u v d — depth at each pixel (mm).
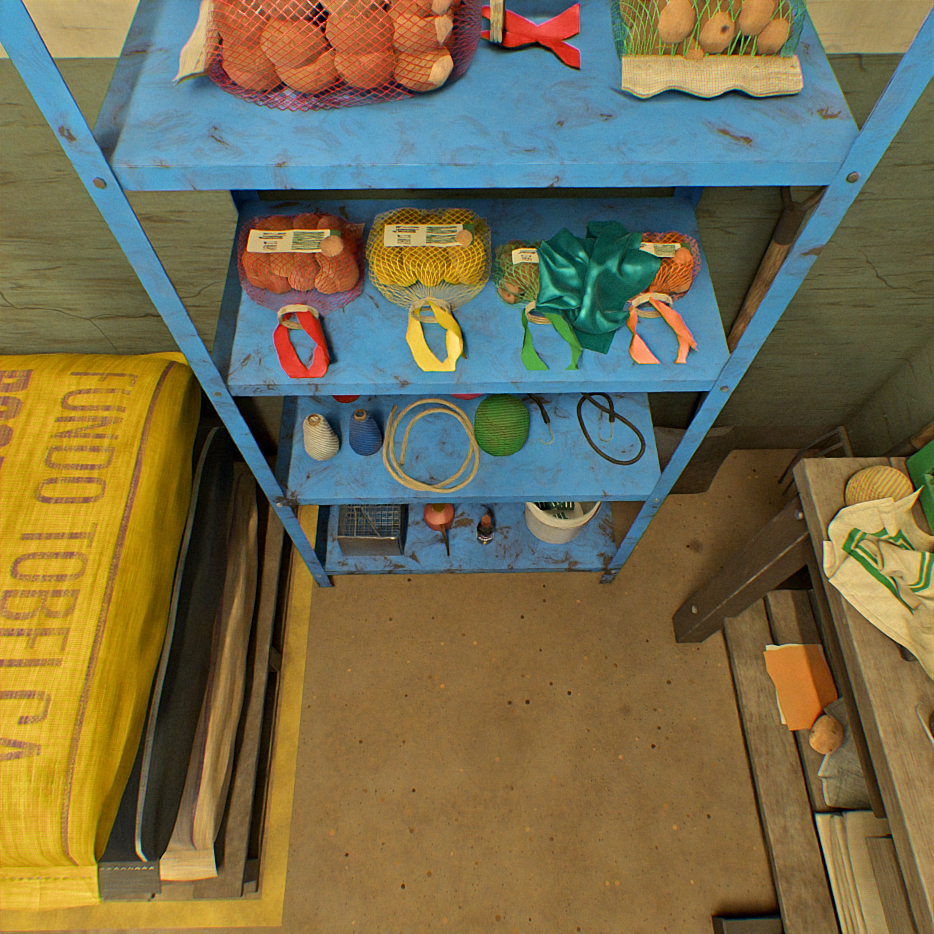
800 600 1585
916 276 1413
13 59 576
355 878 1538
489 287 1101
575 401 1475
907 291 1453
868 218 1275
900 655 936
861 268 1390
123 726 992
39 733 888
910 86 609
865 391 1792
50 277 1379
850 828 1246
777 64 704
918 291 1454
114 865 1157
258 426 1902
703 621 1598
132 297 1434
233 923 1497
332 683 1738
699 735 1683
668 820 1595
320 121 707
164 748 1146
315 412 1460
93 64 997
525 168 684
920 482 1035
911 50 581
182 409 1227
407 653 1774
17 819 880
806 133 701
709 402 1065
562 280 1008
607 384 1024
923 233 1309
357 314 1074
